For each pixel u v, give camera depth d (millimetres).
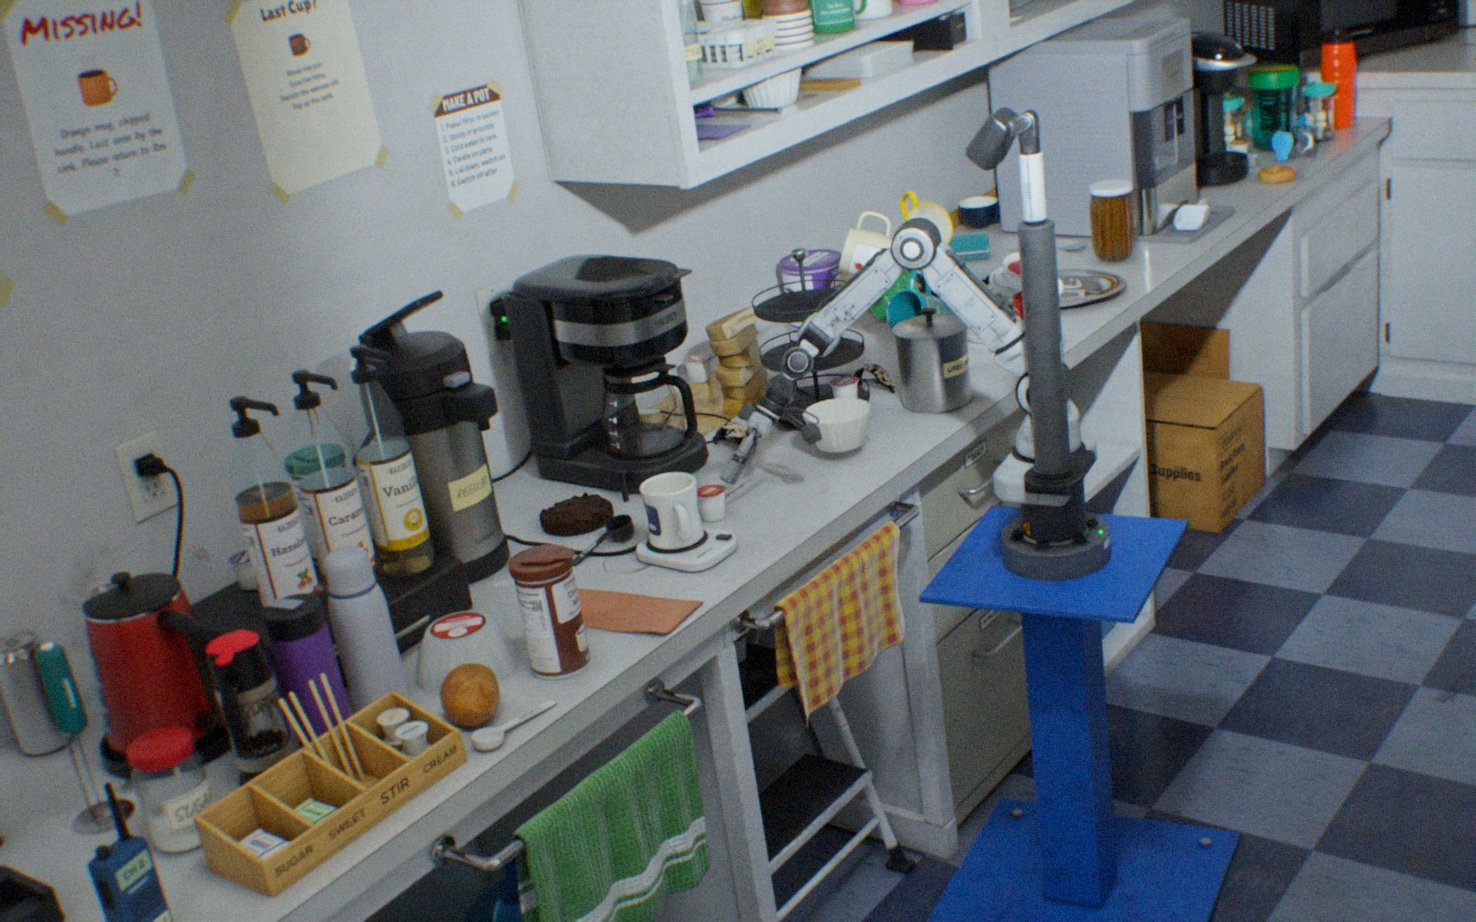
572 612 2249
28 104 2205
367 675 2202
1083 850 2879
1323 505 4267
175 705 2149
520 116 2912
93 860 1791
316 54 2556
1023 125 2341
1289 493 4355
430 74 2740
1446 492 4250
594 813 2141
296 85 2535
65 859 2013
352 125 2627
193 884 1933
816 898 3058
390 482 2369
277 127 2517
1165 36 3693
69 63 2243
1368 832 3040
